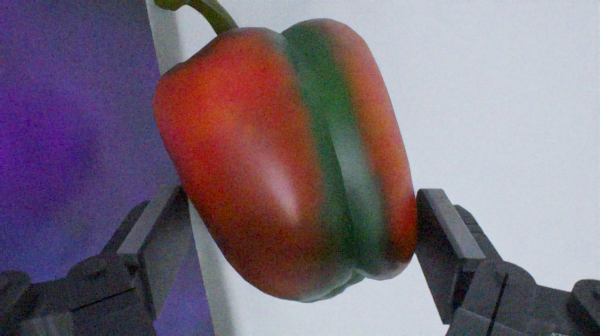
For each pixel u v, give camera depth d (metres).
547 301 0.086
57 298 0.086
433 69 0.212
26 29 0.186
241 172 0.100
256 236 0.103
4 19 0.180
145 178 0.232
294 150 0.100
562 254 0.191
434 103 0.216
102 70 0.213
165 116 0.108
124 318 0.069
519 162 0.195
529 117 0.187
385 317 0.273
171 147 0.112
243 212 0.102
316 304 0.316
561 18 0.170
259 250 0.104
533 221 0.197
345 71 0.110
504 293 0.082
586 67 0.168
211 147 0.101
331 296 0.131
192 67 0.104
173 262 0.117
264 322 0.369
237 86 0.100
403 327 0.265
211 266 0.408
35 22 0.189
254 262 0.106
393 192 0.110
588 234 0.182
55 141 0.197
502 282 0.085
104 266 0.086
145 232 0.102
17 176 0.185
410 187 0.117
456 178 0.217
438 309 0.107
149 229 0.103
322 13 0.249
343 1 0.237
